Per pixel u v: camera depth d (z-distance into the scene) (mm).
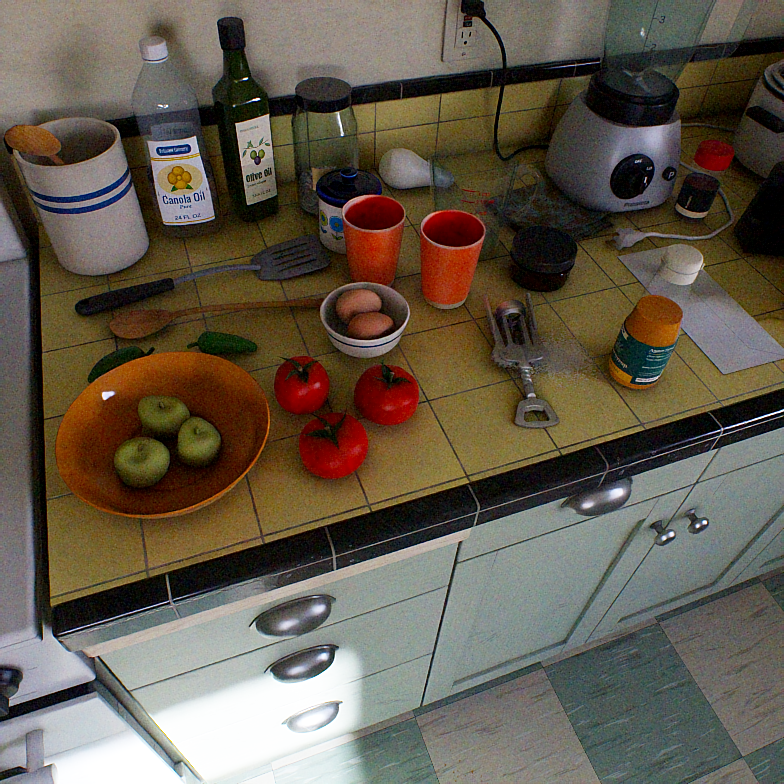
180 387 731
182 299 853
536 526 836
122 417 704
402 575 803
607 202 983
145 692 795
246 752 1118
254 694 926
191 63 880
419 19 942
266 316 836
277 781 1289
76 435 664
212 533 633
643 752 1343
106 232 835
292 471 683
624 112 918
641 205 1000
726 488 985
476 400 755
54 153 707
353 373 776
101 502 615
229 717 961
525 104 1090
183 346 797
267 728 1060
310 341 809
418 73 1001
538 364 780
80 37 812
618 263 932
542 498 700
